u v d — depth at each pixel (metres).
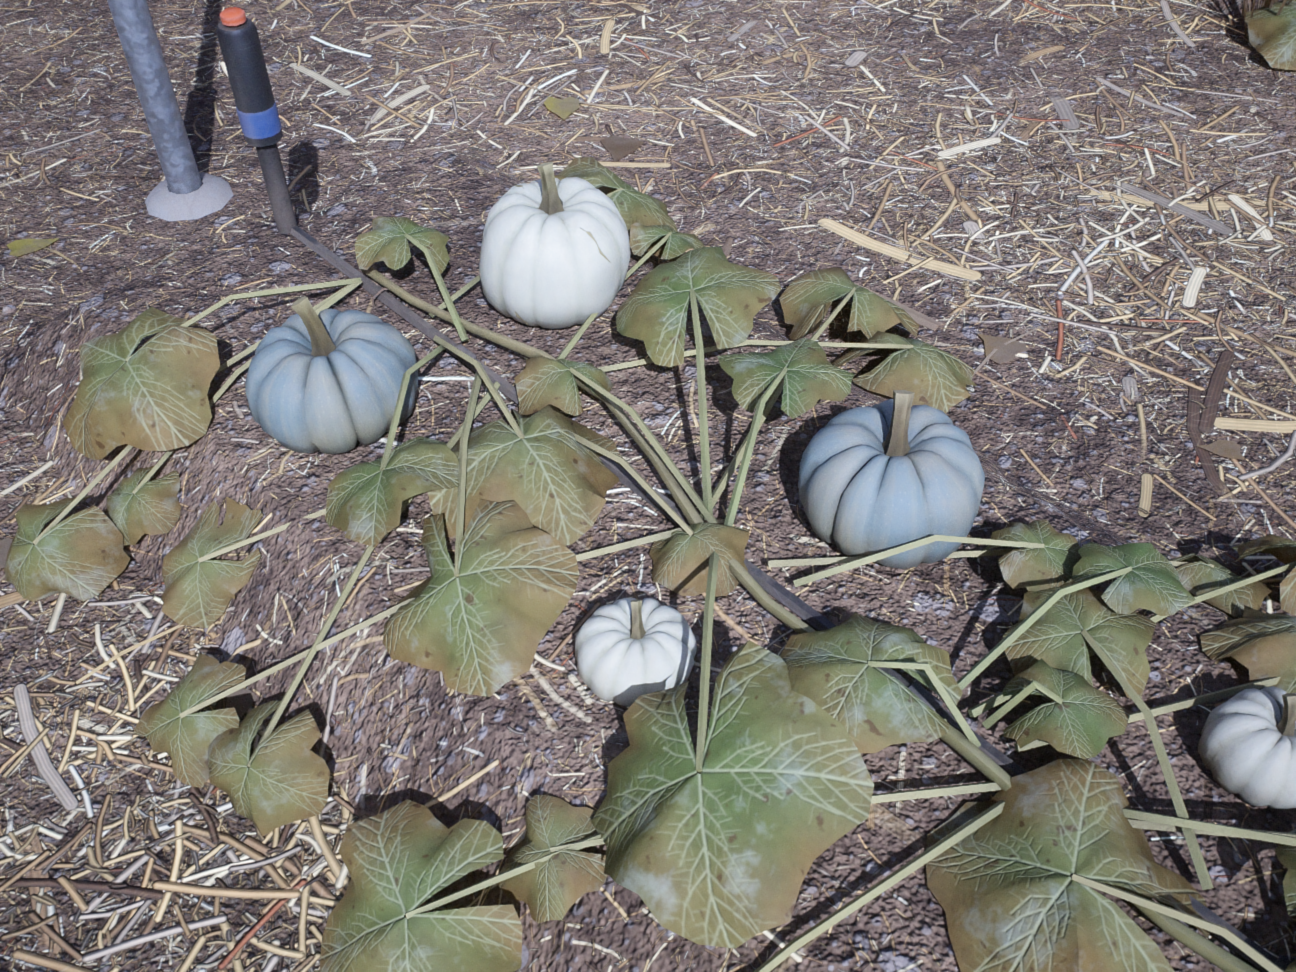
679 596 1.048
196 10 2.156
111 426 1.200
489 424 1.151
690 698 0.970
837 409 1.221
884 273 1.540
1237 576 1.089
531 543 0.983
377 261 1.333
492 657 0.961
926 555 1.038
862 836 0.884
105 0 2.194
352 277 1.390
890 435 1.047
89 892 0.958
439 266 1.349
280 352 1.153
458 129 1.830
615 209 1.296
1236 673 0.977
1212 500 1.242
